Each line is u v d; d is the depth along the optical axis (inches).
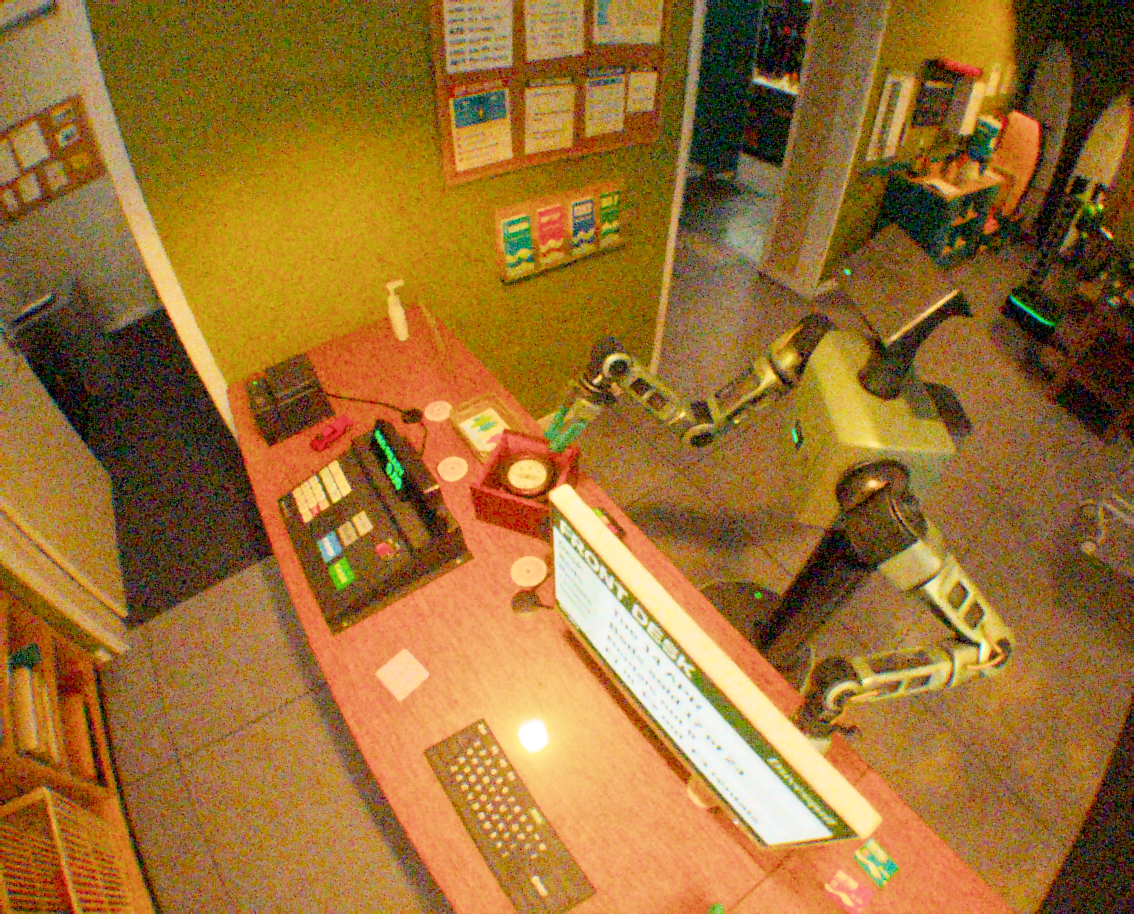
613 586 25.12
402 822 29.56
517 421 52.25
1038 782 55.35
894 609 78.14
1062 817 50.63
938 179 127.84
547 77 58.37
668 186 83.42
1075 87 149.50
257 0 34.88
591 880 27.59
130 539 82.51
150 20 29.87
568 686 36.86
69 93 83.68
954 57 110.70
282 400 50.56
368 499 43.97
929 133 127.91
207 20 33.28
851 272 28.76
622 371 39.55
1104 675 65.17
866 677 27.74
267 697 66.53
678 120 75.32
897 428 29.62
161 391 110.99
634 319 100.16
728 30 145.90
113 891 37.14
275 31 37.97
